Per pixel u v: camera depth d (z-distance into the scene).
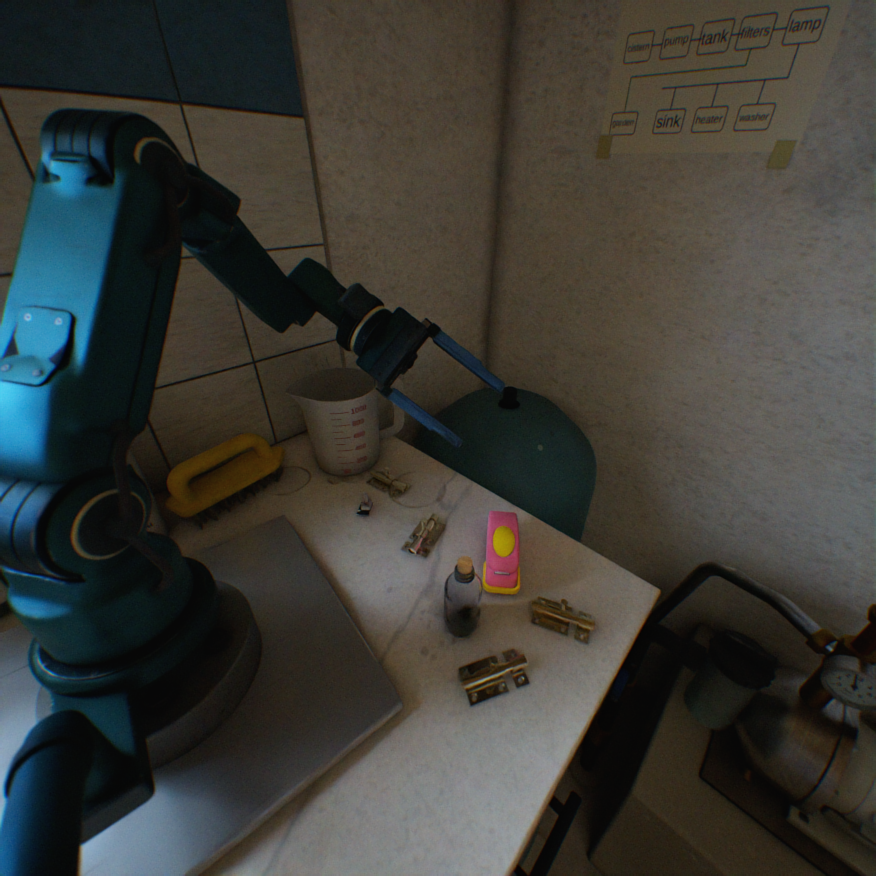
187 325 0.564
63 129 0.259
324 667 0.409
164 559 0.302
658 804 0.741
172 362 0.567
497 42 0.773
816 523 0.785
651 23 0.656
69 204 0.264
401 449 0.735
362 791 0.347
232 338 0.611
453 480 0.670
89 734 0.227
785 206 0.640
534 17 0.752
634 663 0.831
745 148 0.642
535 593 0.503
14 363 0.254
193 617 0.340
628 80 0.700
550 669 0.431
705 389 0.809
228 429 0.658
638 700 1.259
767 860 0.692
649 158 0.723
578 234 0.845
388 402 0.910
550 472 0.762
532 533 0.582
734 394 0.782
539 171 0.847
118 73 0.436
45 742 0.209
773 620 0.915
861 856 0.682
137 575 0.301
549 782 0.357
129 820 0.318
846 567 0.785
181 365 0.576
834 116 0.576
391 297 0.806
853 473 0.719
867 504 0.725
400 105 0.678
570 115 0.774
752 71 0.607
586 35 0.714
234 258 0.373
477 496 0.641
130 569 0.300
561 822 0.417
